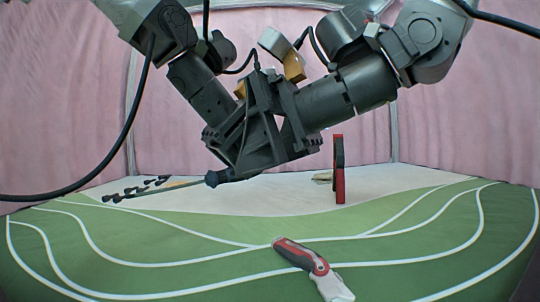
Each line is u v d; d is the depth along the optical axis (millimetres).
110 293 99
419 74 115
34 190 204
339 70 162
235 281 170
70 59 345
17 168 152
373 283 138
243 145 196
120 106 708
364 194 436
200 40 180
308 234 278
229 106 237
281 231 297
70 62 348
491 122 270
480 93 311
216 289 154
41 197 65
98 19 434
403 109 780
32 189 198
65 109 357
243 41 818
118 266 150
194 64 199
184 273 174
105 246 183
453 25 65
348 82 150
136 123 792
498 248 74
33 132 219
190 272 178
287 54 198
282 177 725
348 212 344
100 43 496
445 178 414
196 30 180
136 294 115
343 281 155
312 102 169
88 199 358
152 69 787
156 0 133
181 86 204
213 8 765
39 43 184
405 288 113
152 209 375
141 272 155
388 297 110
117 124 684
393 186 458
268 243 259
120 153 700
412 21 88
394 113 803
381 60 133
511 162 191
